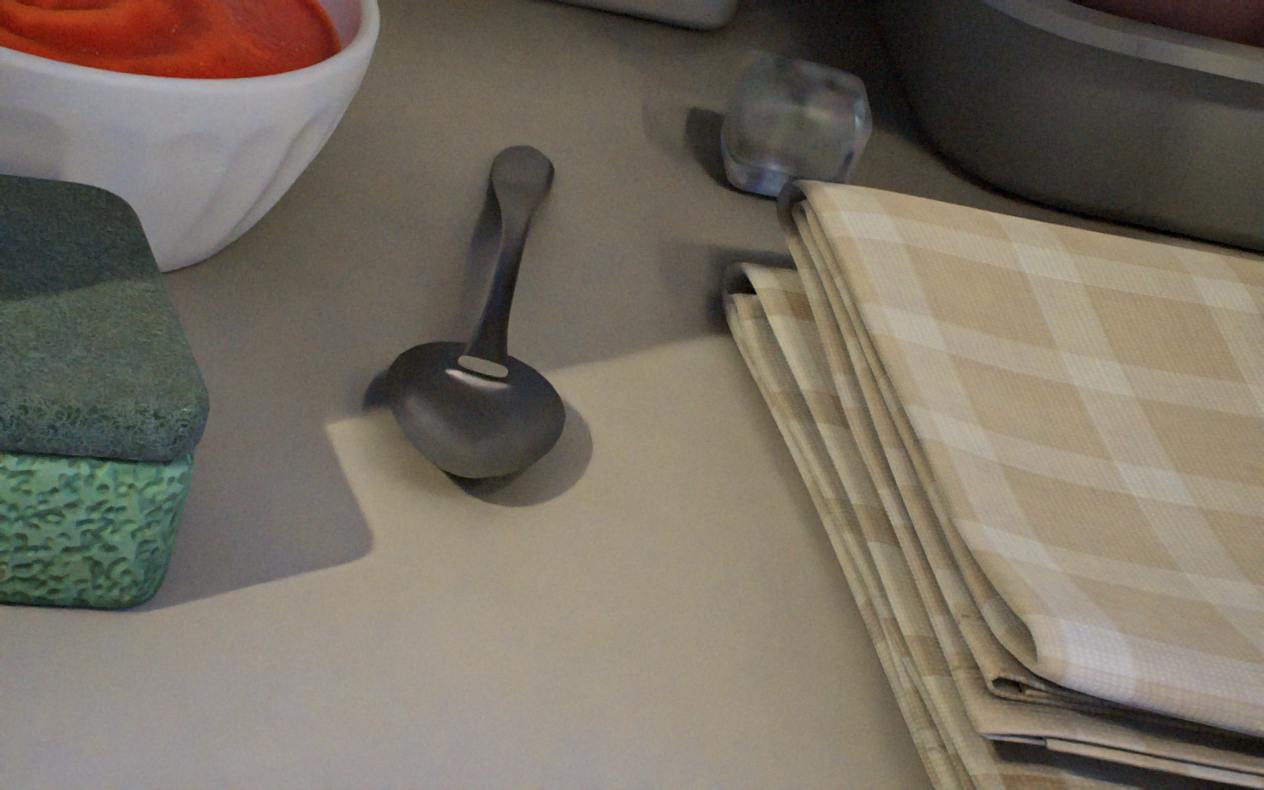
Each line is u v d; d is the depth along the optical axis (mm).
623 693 467
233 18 546
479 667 462
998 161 657
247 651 450
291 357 525
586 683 466
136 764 421
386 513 491
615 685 468
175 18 539
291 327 533
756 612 496
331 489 493
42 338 442
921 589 480
